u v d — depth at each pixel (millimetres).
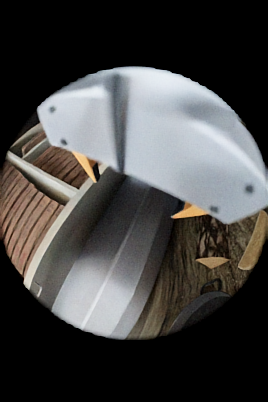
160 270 714
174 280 492
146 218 559
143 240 503
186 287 377
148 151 50
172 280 508
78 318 444
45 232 364
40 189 576
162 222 914
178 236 725
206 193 56
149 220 557
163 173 59
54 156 579
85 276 617
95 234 767
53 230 347
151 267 727
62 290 527
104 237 770
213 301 203
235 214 56
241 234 252
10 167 455
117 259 443
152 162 55
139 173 67
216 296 204
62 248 426
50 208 409
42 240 348
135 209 925
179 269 509
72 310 468
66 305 477
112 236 785
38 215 384
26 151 486
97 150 63
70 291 540
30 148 507
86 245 717
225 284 211
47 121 51
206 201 61
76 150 71
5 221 315
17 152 621
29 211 381
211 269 310
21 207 377
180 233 717
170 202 1030
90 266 656
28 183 438
